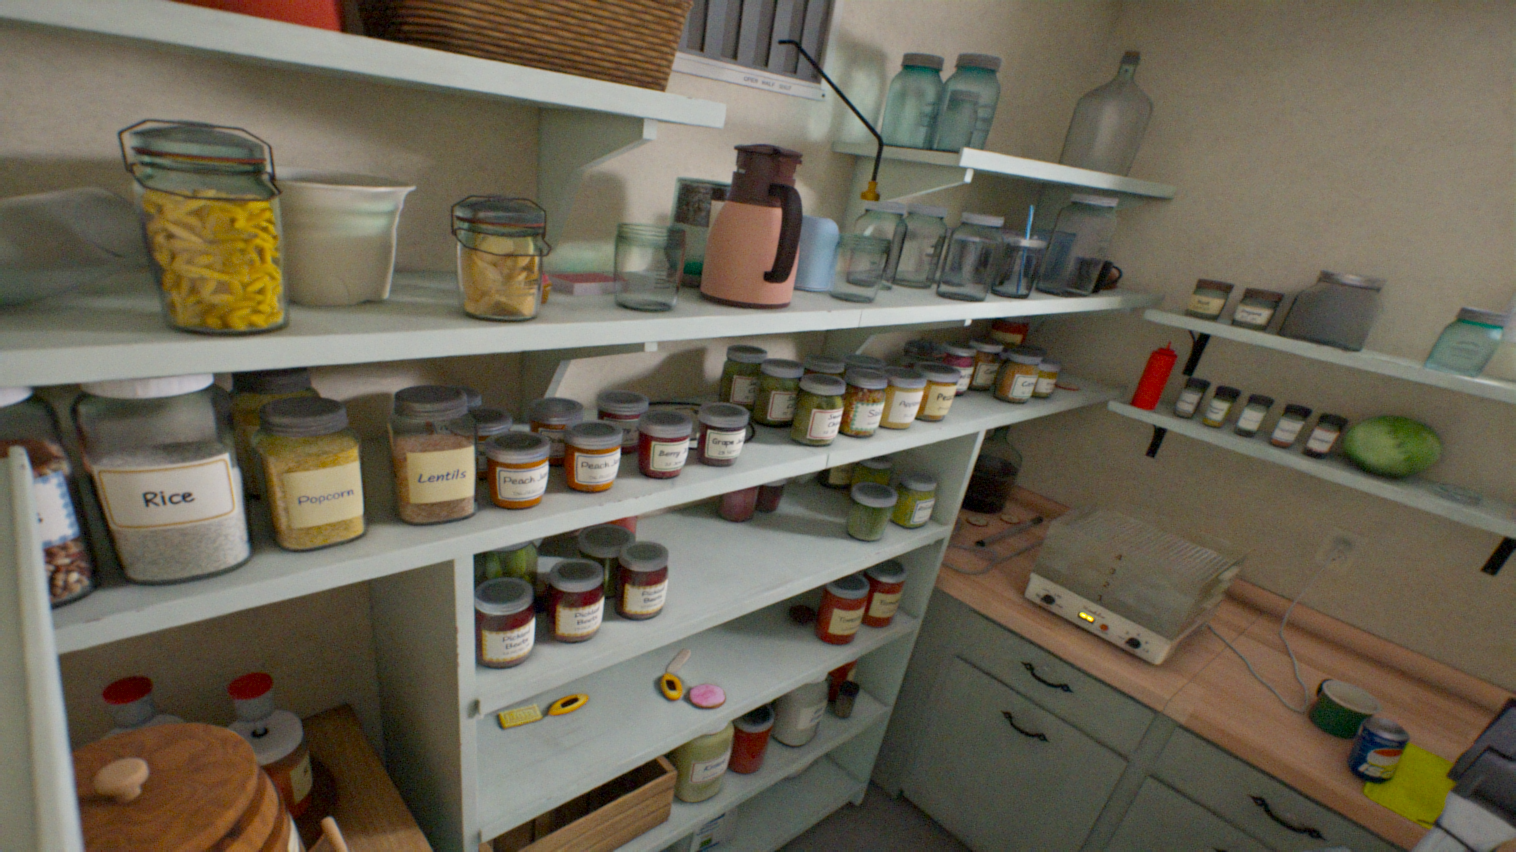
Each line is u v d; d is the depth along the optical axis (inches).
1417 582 62.83
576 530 56.12
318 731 47.26
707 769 59.47
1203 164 67.90
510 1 28.70
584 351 40.93
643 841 57.49
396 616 43.51
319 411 29.95
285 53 23.99
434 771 44.47
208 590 28.21
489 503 37.34
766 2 46.09
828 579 55.51
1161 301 72.36
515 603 39.76
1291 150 63.04
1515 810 32.58
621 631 45.95
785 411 52.30
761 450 48.60
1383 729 49.74
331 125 35.03
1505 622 59.31
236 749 24.77
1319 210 62.51
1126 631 61.07
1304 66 61.30
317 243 29.74
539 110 40.62
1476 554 59.74
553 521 36.22
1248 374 68.71
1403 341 60.32
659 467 41.81
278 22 23.56
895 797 83.61
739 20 45.47
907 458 67.07
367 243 30.98
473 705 38.71
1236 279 67.86
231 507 28.26
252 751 24.79
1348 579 66.34
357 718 51.06
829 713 73.47
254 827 23.75
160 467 25.95
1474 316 52.88
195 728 25.37
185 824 22.05
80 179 30.43
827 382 49.36
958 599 71.59
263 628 43.92
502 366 46.19
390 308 32.21
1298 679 61.04
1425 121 56.77
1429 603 62.54
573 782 47.73
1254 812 54.42
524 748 49.83
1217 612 69.97
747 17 45.44
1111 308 65.85
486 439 36.06
